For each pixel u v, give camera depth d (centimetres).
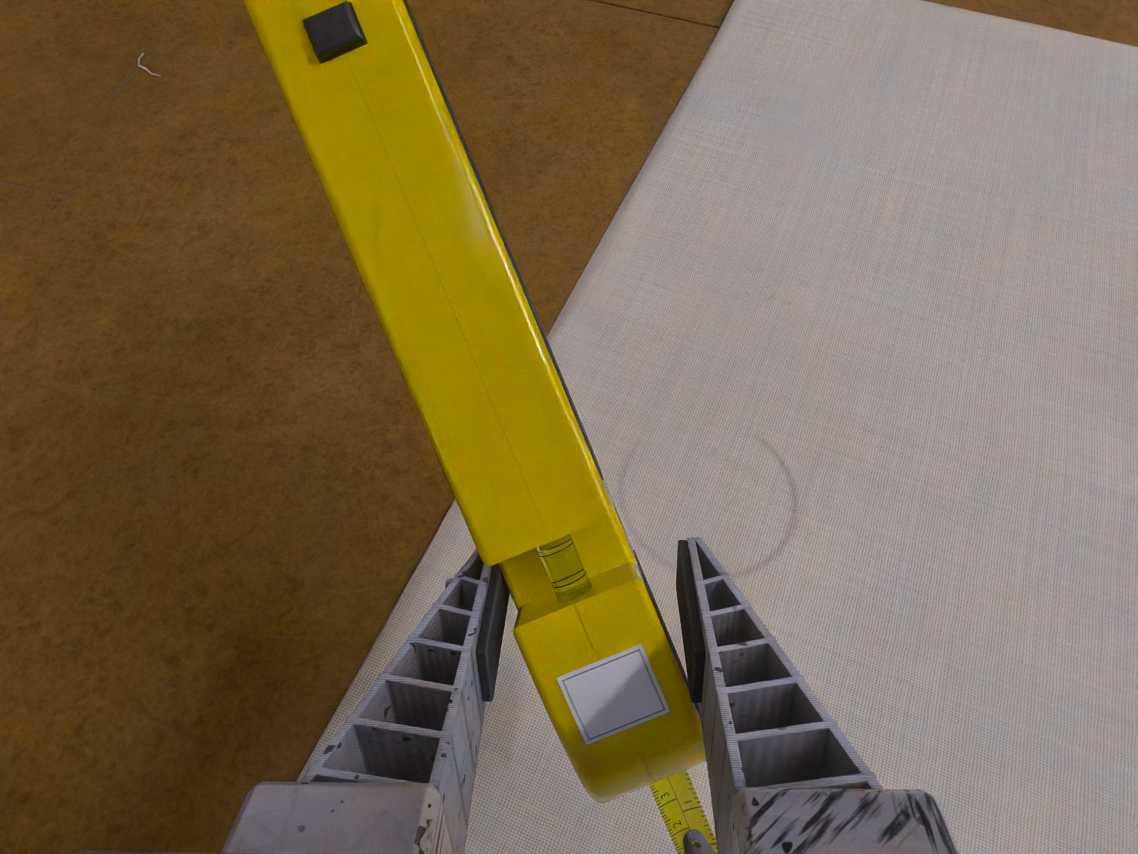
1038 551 26.8
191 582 26.2
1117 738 23.5
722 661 12.6
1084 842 21.9
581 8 46.0
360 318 32.7
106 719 23.8
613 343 31.8
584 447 13.6
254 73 42.2
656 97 41.2
